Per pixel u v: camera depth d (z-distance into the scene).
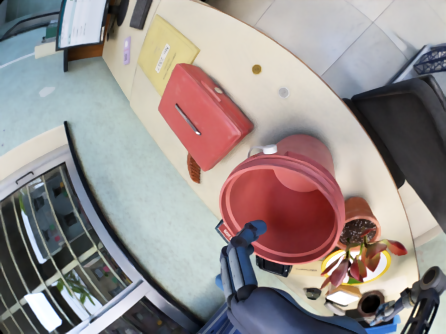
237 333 0.258
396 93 0.122
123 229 0.396
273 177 0.368
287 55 0.249
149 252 0.403
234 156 0.431
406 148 0.190
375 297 0.284
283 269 0.291
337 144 0.269
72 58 0.520
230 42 0.294
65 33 0.249
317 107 0.264
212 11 0.270
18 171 0.244
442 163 0.076
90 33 0.359
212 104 0.304
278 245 0.237
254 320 0.053
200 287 0.416
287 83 0.276
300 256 0.198
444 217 0.089
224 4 0.803
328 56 0.672
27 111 0.272
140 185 0.510
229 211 0.244
